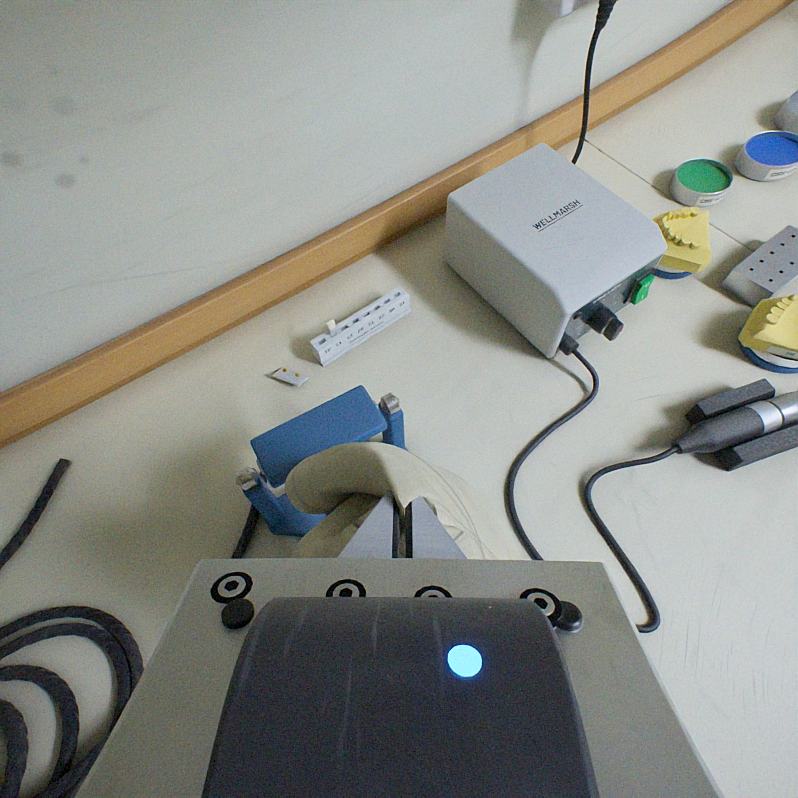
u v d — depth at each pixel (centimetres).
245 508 47.3
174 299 51.7
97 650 42.3
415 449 49.7
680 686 40.3
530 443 49.8
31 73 34.4
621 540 45.3
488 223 50.8
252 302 56.0
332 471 24.1
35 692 41.3
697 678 40.5
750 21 77.2
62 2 33.3
